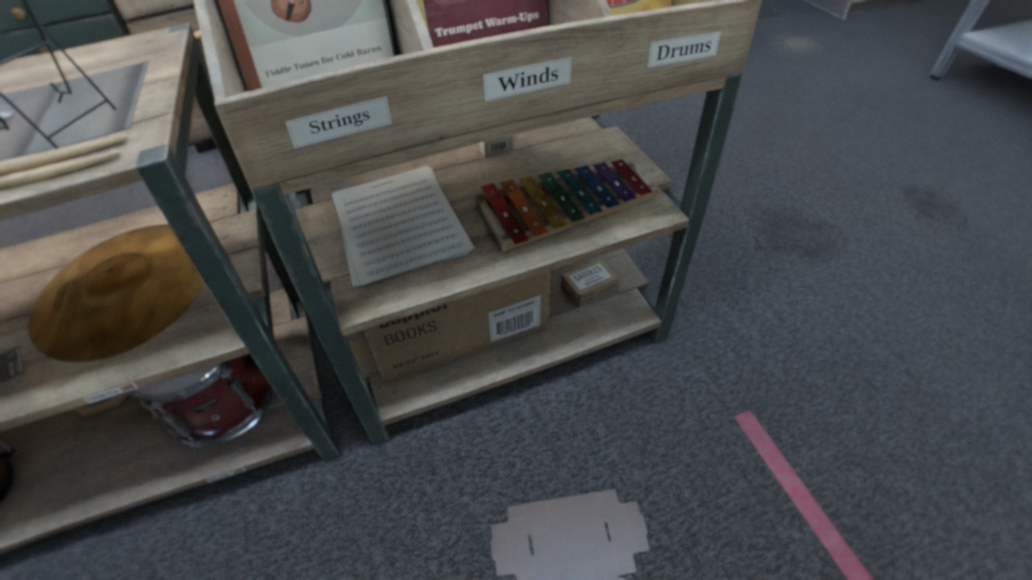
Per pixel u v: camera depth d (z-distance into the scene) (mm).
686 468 1180
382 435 1224
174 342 885
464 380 1250
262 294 975
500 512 1132
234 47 735
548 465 1202
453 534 1102
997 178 1867
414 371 1255
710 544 1062
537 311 1276
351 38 788
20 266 1033
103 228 1107
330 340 944
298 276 820
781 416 1253
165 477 1092
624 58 768
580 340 1315
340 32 778
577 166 1232
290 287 1421
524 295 1214
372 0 770
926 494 1098
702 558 1043
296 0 733
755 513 1098
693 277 1576
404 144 734
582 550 1068
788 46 2672
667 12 738
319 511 1140
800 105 2249
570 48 725
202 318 920
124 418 1193
